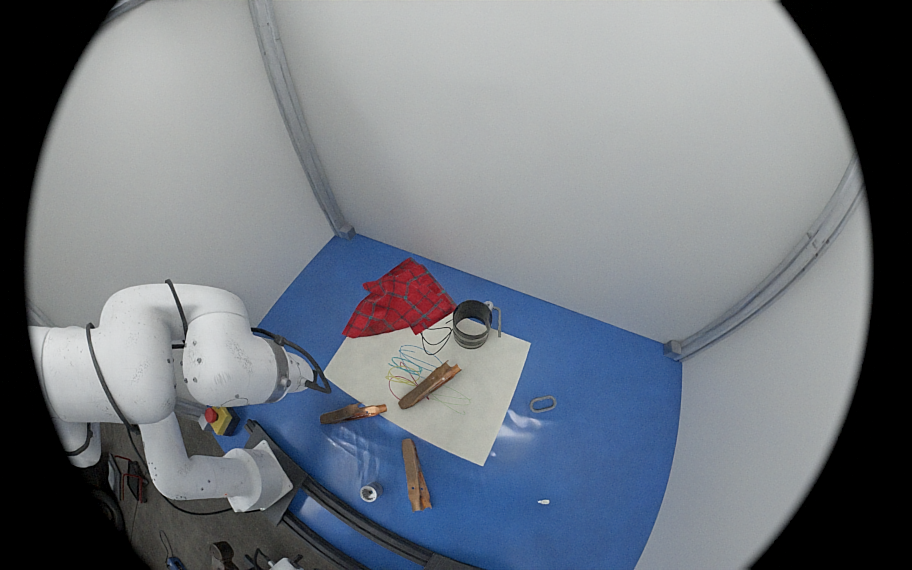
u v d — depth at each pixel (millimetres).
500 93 279
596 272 440
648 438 342
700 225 247
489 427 416
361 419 429
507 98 281
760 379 157
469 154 383
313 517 276
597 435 375
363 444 396
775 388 112
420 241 646
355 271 678
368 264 692
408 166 462
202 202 331
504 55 233
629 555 164
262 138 413
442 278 651
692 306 352
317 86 375
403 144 423
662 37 116
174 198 264
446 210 513
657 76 156
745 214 179
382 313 585
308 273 680
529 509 299
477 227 510
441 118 350
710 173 190
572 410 419
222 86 259
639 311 450
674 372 423
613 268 410
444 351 525
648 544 162
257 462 268
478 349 524
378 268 681
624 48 155
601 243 386
